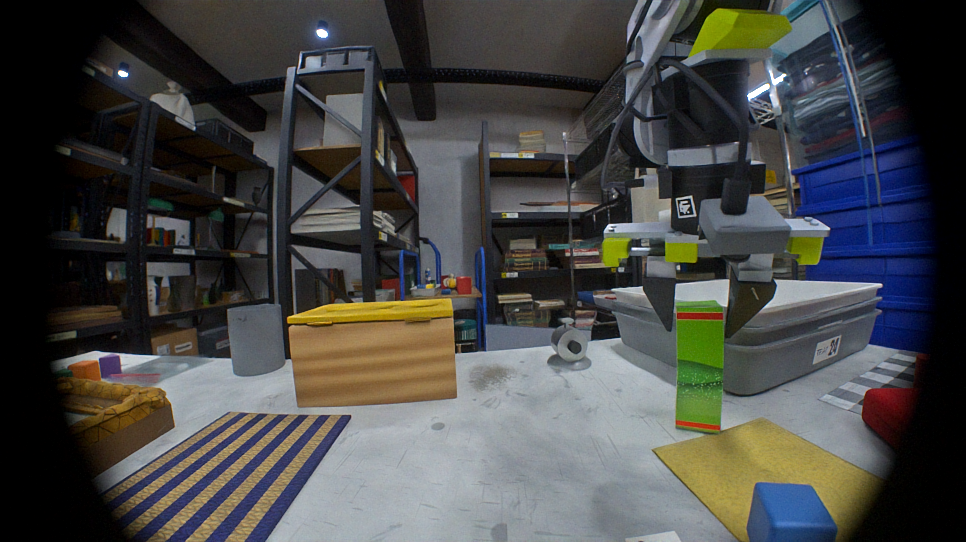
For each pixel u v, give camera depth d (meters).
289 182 1.342
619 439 0.203
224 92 2.030
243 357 0.335
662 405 0.246
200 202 2.199
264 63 2.172
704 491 0.134
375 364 0.279
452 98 3.199
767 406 0.207
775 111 0.835
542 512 0.140
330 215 1.424
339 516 0.134
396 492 0.158
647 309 0.367
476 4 1.884
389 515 0.139
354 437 0.218
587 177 1.857
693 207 0.168
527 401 0.282
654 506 0.133
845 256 0.476
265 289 2.949
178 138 1.846
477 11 1.954
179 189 1.683
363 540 0.120
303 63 1.405
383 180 2.022
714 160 0.147
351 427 0.233
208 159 2.331
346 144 1.446
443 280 2.144
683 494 0.137
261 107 2.838
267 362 0.355
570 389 0.304
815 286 0.360
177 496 0.118
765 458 0.145
